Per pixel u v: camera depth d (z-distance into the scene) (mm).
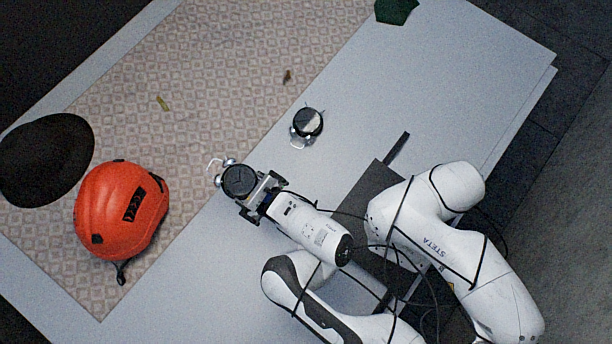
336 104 1261
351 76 1294
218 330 1043
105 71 1272
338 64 1307
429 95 1281
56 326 1036
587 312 1019
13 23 1023
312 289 818
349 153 1210
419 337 714
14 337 1679
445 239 703
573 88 2135
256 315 1057
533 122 2071
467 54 1334
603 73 2175
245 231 1126
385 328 714
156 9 1352
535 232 1577
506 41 1354
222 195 1157
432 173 782
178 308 1057
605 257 1103
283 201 834
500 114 1267
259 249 1111
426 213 730
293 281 760
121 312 1050
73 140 1158
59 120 1187
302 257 820
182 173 1173
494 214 1905
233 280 1083
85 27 1207
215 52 1306
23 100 1187
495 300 641
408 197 748
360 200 1138
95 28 1239
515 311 629
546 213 1606
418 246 696
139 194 994
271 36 1332
